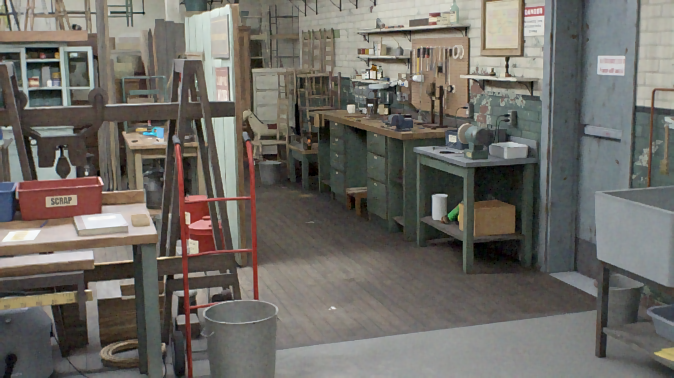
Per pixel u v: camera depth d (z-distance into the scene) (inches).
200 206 267.77
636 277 153.55
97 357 171.08
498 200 243.01
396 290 214.60
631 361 164.45
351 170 321.81
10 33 338.63
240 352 138.43
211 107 182.50
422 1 297.74
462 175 227.61
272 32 527.17
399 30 308.26
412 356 168.91
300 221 301.35
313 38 430.58
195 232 237.29
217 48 246.99
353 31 352.66
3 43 343.13
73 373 162.68
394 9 324.37
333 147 334.30
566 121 221.69
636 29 184.25
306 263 242.76
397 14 321.34
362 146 321.60
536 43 225.73
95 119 175.55
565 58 218.58
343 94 393.71
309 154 365.81
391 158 276.80
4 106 171.16
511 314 194.14
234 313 149.48
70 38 345.82
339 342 177.55
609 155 210.70
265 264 242.36
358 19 365.83
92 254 91.46
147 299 133.42
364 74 350.06
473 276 226.42
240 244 238.18
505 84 243.60
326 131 357.43
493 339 177.90
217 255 176.85
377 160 285.20
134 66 479.28
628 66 187.54
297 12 464.97
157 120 180.39
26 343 147.27
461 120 271.71
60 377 160.91
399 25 304.23
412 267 236.57
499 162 225.35
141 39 461.25
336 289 216.31
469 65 264.93
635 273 152.26
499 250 254.21
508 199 246.58
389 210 279.58
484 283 219.64
